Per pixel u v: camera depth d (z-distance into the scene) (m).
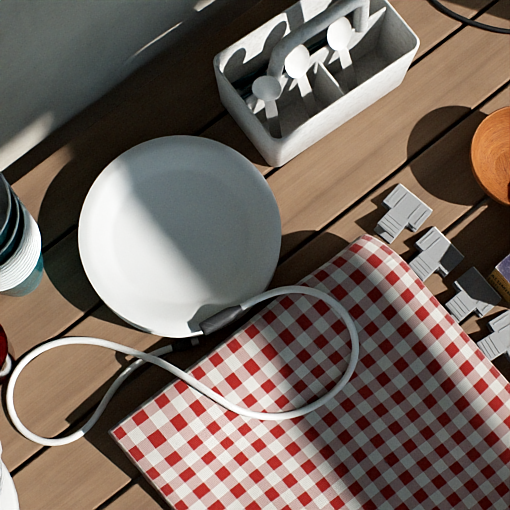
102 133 1.270
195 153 1.218
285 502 1.162
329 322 1.158
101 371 1.206
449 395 1.139
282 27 1.217
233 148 1.266
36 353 1.205
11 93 1.151
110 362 1.208
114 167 1.209
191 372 1.152
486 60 1.294
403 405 1.157
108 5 1.121
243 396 1.156
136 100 1.280
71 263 1.234
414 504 1.162
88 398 1.199
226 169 1.216
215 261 1.202
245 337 1.163
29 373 1.205
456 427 1.142
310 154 1.265
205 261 1.202
